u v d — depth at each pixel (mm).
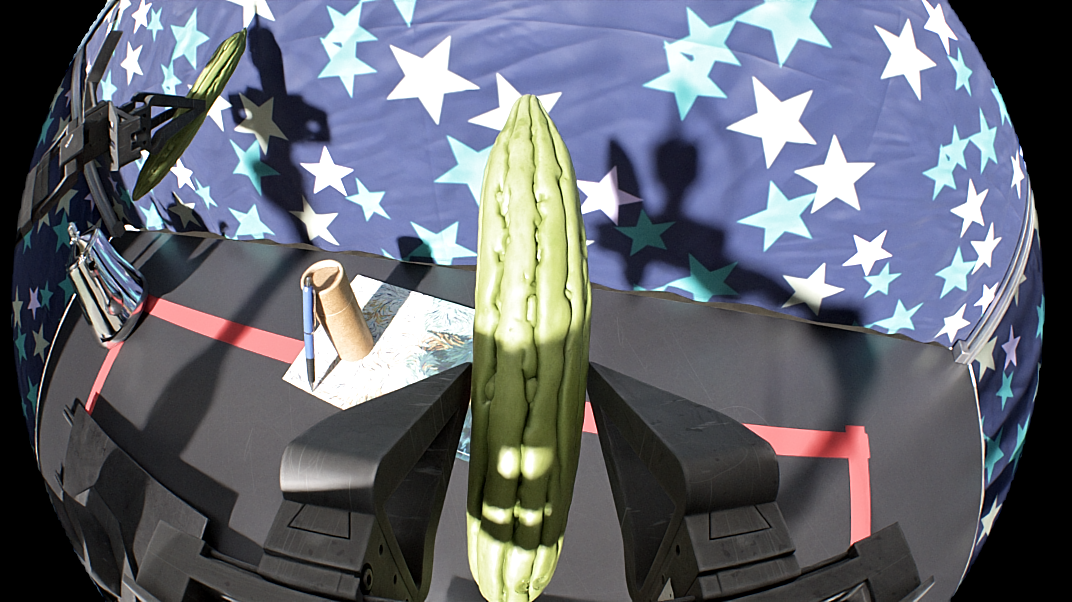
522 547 119
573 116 369
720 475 67
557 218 129
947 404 384
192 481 344
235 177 504
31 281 328
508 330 123
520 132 139
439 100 380
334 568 57
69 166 155
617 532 342
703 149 370
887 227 358
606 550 331
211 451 371
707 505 66
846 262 410
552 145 139
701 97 329
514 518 124
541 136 139
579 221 140
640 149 381
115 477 296
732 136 352
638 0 278
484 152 423
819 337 472
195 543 54
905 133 275
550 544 122
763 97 311
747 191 385
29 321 320
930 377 418
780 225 410
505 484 120
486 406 126
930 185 298
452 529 344
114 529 242
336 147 443
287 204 528
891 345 458
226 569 51
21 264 256
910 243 362
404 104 385
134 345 455
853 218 370
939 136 253
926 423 374
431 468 110
